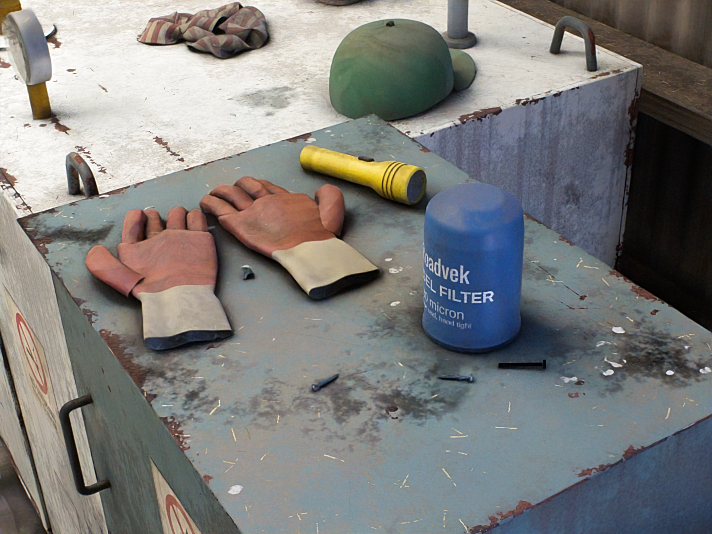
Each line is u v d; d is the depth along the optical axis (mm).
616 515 974
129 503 1340
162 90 1696
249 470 903
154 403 979
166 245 1142
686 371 991
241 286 1131
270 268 1158
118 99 1673
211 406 972
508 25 1875
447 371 1002
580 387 977
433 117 1582
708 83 1851
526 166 1675
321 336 1054
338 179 1317
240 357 1031
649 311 1070
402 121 1574
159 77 1739
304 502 870
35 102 1609
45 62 1547
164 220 1249
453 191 992
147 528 1291
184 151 1518
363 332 1057
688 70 1899
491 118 1591
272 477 895
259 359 1027
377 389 984
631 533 1002
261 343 1048
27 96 1694
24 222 1257
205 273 1129
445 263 980
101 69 1774
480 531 839
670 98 1810
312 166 1320
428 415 952
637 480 965
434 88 1582
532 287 1111
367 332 1057
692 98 1803
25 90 1714
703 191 2022
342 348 1037
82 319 1238
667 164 2074
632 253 2247
